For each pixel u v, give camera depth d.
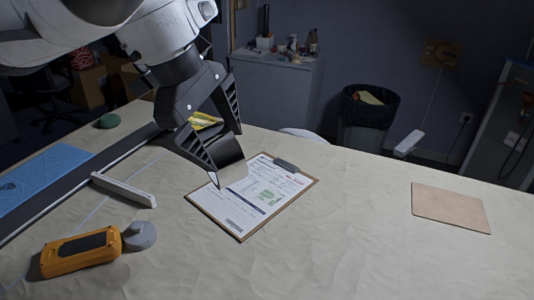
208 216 0.725
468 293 0.548
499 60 1.846
